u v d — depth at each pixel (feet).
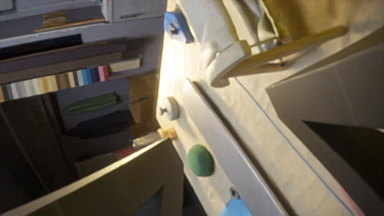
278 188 1.110
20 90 5.907
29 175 10.420
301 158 0.939
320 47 0.781
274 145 1.110
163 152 0.208
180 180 0.209
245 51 0.511
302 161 0.942
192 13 0.679
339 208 0.749
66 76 6.255
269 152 1.152
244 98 1.288
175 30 1.766
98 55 6.339
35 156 9.821
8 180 9.324
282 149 1.059
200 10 0.633
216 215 1.833
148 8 6.016
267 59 0.657
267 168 1.181
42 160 10.196
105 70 6.590
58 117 9.071
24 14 6.259
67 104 8.894
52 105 8.594
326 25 0.736
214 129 1.537
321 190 0.843
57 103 8.689
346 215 0.713
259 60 0.656
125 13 5.879
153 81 7.598
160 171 0.187
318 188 0.859
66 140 10.149
